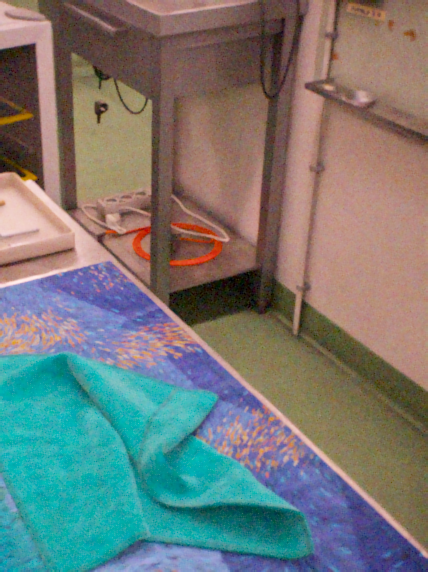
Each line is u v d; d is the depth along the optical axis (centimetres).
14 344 88.7
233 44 220.6
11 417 78.5
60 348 88.1
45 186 231.0
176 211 283.2
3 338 89.6
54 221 110.4
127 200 281.4
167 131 217.8
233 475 69.7
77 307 94.7
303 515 65.5
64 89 265.4
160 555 65.5
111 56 230.0
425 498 198.6
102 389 78.0
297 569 64.6
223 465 71.6
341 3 207.9
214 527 67.5
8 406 79.8
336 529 67.9
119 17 221.2
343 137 219.3
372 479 203.3
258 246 253.3
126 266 253.7
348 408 224.9
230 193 270.8
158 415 76.4
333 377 236.0
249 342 249.9
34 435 76.5
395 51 196.4
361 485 201.6
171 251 257.3
